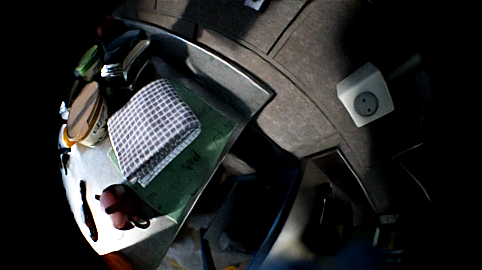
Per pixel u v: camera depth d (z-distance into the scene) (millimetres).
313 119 237
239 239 568
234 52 196
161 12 126
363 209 401
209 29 165
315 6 72
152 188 167
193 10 126
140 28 148
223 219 725
